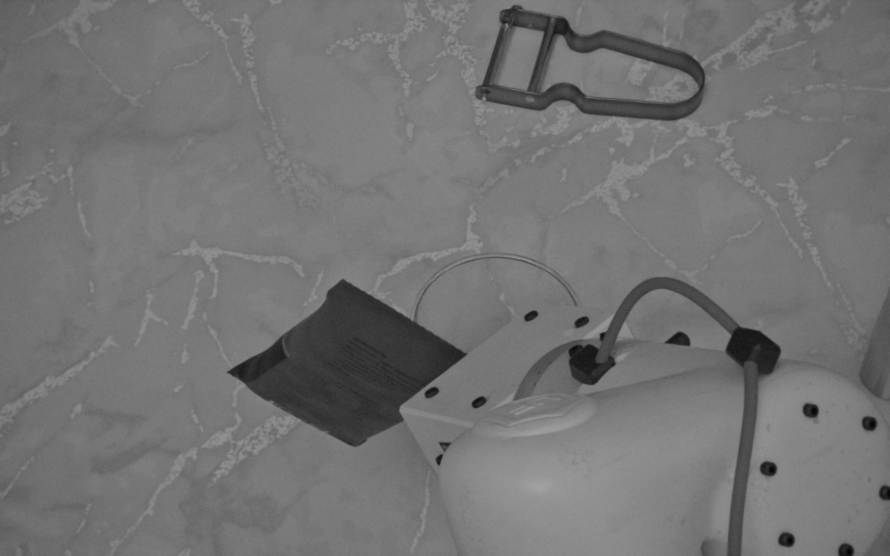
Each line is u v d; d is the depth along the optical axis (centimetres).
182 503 114.4
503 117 131.4
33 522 113.7
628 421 62.7
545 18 134.8
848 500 65.5
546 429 62.0
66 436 117.0
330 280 123.6
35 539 113.1
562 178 128.4
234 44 135.3
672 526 62.4
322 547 112.7
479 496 61.6
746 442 62.8
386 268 124.2
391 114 131.6
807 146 129.9
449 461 63.1
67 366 119.9
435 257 124.7
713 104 132.1
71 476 115.5
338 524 113.5
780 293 123.0
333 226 126.1
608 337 71.4
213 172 128.7
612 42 134.2
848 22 136.3
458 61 134.4
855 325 121.6
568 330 79.6
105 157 129.5
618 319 70.8
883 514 66.5
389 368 86.3
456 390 80.0
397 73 133.7
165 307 122.4
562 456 61.2
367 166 129.0
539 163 129.1
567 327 80.0
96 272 124.0
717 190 127.8
